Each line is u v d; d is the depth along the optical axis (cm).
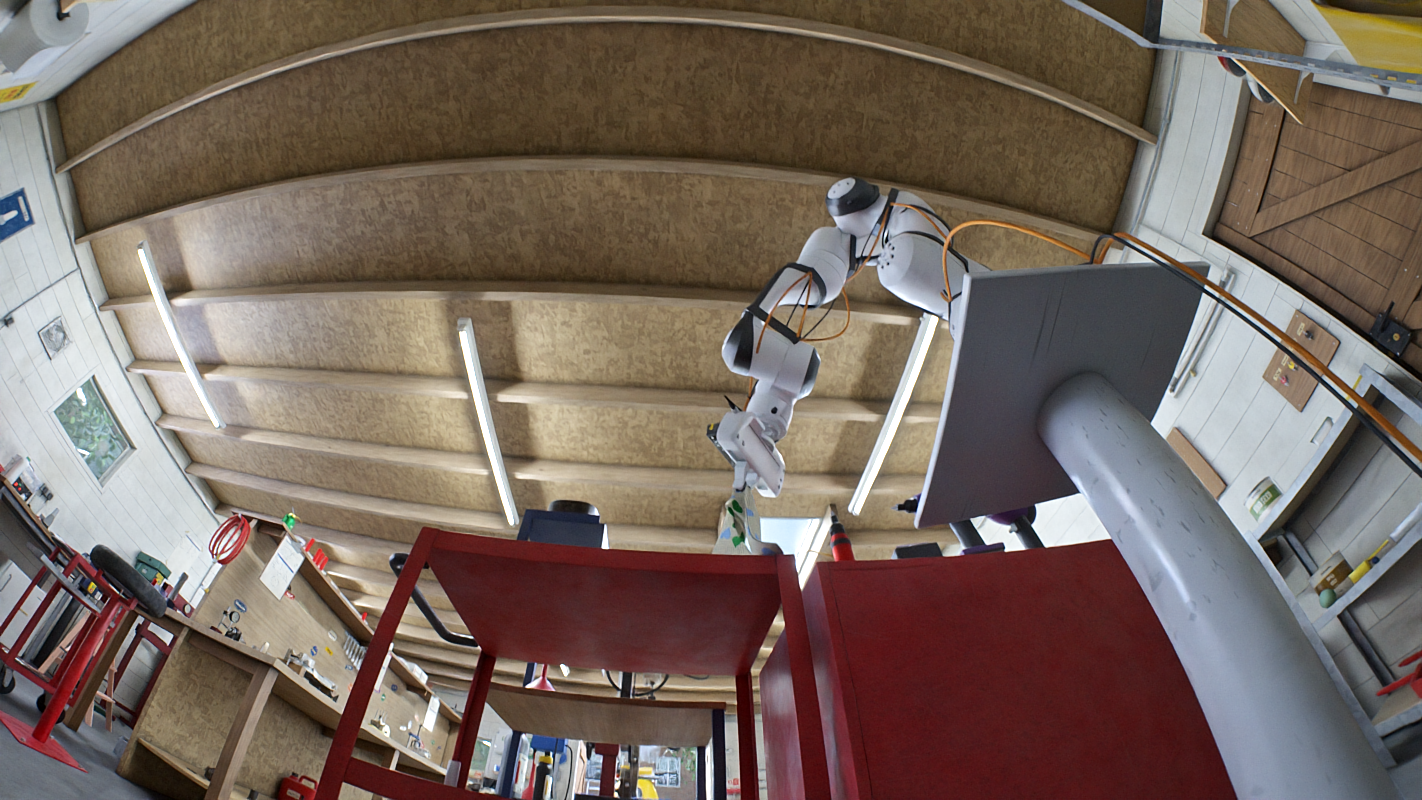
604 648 80.3
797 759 54.7
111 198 166.1
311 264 209.7
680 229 203.7
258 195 171.5
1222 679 15.3
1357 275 55.3
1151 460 28.6
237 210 187.2
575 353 242.9
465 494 313.0
